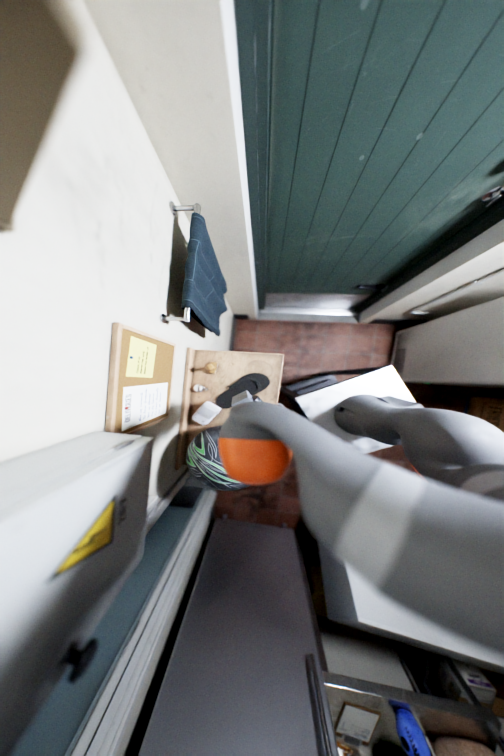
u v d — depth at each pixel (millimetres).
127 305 409
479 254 697
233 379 768
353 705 836
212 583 1128
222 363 769
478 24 314
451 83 377
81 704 603
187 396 765
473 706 815
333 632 1338
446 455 360
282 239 832
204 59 302
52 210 255
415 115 424
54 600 198
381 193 603
